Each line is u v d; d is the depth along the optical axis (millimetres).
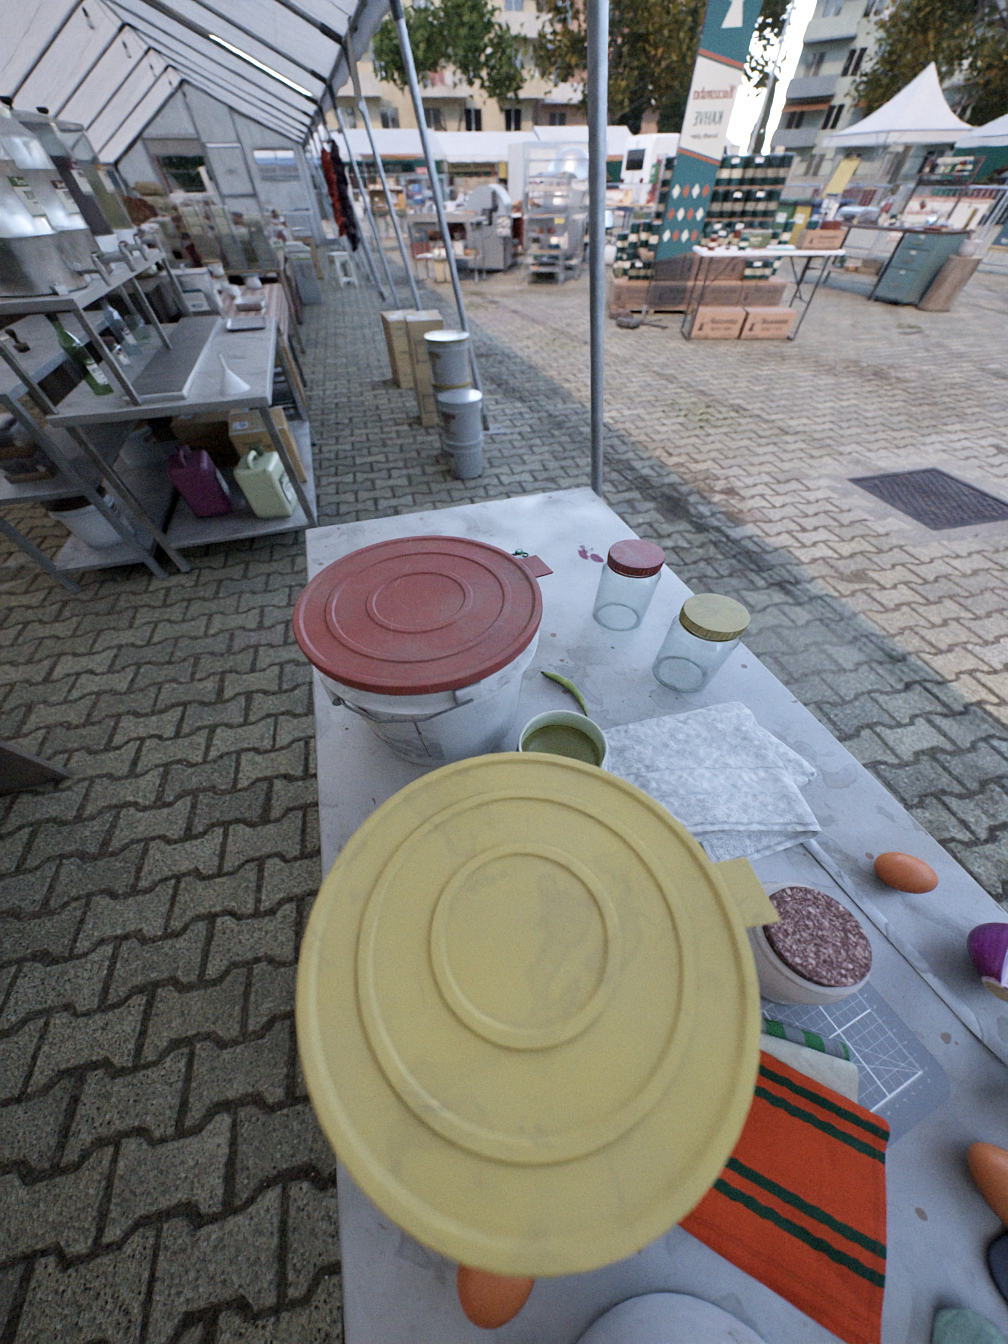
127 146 10361
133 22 5890
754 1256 307
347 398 3829
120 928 1130
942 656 1720
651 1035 219
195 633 1863
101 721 1568
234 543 2322
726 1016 224
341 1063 214
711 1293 301
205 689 1657
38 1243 795
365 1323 295
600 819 291
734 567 2124
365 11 2292
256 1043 976
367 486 2731
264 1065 951
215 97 10183
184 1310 747
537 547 907
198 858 1244
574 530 948
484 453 3032
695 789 515
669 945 245
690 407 3560
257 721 1560
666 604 782
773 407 3553
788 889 378
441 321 2856
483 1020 223
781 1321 294
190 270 2529
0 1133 888
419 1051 216
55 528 2446
